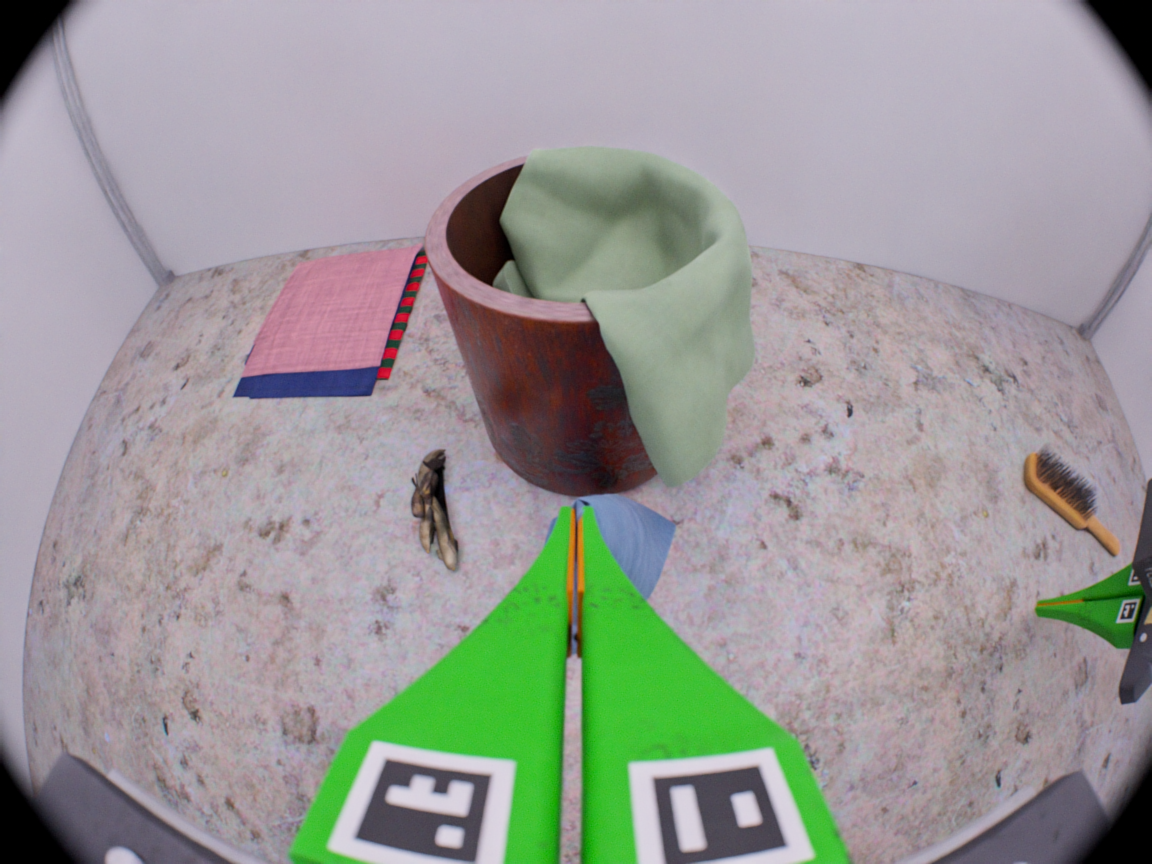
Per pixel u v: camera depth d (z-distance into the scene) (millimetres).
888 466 345
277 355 418
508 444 313
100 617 267
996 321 446
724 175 425
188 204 438
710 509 334
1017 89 219
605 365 215
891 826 190
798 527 323
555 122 392
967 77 243
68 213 297
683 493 342
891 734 232
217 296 502
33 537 286
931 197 382
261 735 240
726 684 62
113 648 253
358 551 322
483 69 342
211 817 189
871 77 290
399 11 280
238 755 227
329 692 265
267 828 197
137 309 501
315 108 360
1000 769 188
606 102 370
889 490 334
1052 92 191
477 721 53
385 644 286
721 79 334
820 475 345
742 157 403
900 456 350
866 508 327
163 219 450
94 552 304
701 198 245
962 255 434
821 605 291
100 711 212
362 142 405
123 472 358
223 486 350
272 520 334
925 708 237
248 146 384
